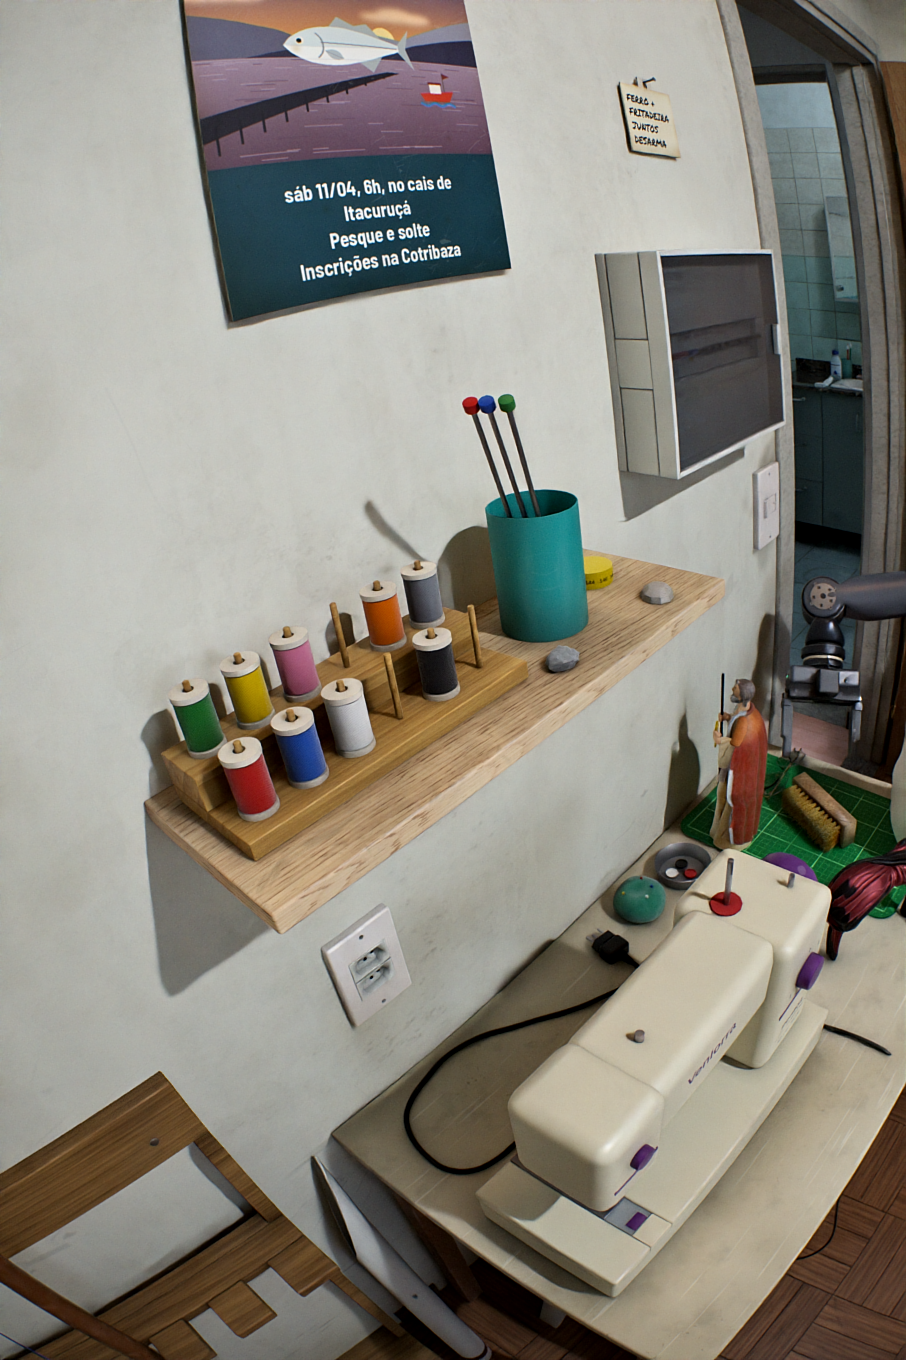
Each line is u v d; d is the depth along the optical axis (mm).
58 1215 508
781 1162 650
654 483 893
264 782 469
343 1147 772
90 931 519
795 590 3409
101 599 474
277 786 503
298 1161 753
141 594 494
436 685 560
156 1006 577
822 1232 1092
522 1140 531
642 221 761
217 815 484
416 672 591
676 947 622
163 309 444
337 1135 771
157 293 437
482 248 606
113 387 438
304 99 446
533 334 689
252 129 430
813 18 1011
